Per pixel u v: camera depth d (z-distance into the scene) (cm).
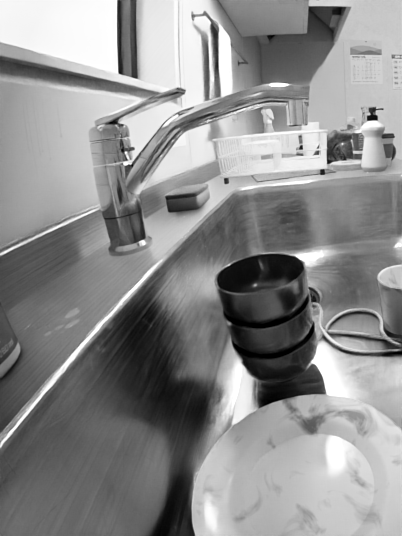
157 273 26.7
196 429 25.1
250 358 31.2
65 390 11.7
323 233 76.3
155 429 19.0
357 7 221.4
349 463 24.6
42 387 10.5
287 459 24.6
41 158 22.8
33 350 12.8
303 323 33.8
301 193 73.0
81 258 27.2
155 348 23.0
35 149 21.9
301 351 33.6
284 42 210.5
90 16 41.6
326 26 216.4
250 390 33.8
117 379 16.6
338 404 30.6
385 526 17.9
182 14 62.2
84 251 27.9
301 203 73.4
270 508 19.5
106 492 11.5
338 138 101.2
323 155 89.6
